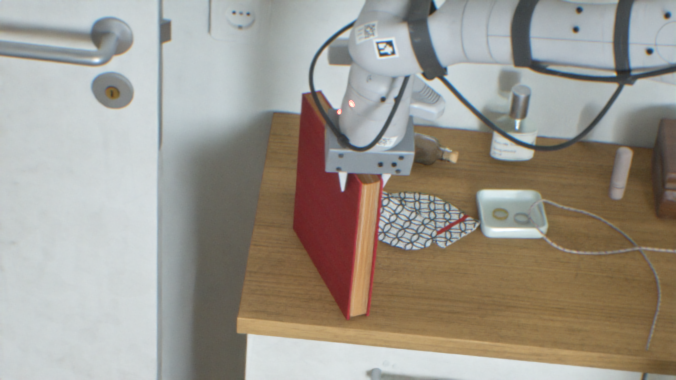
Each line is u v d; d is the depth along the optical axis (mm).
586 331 2218
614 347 2199
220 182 2626
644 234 2368
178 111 2549
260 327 2209
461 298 2252
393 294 2251
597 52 1712
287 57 2474
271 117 2542
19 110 2283
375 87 1900
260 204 2372
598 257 2327
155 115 2262
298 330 2207
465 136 2510
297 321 2203
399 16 1820
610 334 2216
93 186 2349
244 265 2726
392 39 1807
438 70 1832
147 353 2535
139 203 2359
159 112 2272
